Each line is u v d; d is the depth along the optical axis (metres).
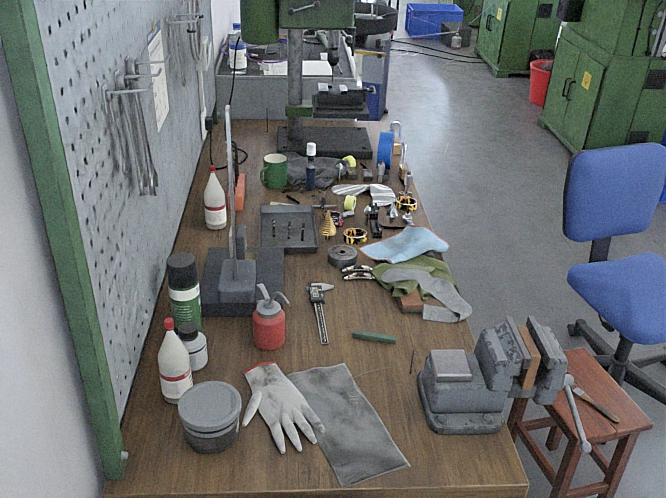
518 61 6.083
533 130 4.967
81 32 0.873
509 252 3.396
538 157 4.513
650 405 2.465
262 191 2.046
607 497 1.965
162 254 1.434
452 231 3.565
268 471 1.121
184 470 1.116
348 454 1.156
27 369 0.802
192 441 1.137
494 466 1.148
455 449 1.178
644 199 2.348
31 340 0.814
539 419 2.163
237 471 1.118
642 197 2.339
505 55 6.044
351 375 1.319
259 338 1.381
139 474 1.105
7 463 0.745
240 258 1.426
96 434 1.030
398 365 1.368
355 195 2.043
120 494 1.070
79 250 0.866
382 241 1.804
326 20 2.083
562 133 4.687
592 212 2.304
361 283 1.625
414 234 1.799
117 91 0.979
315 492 1.095
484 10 6.524
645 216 2.395
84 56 0.886
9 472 0.750
